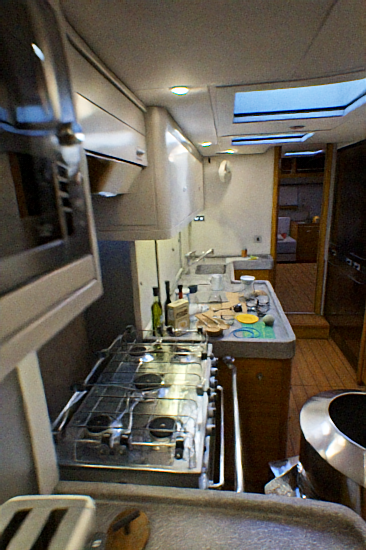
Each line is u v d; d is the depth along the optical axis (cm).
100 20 68.4
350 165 293.7
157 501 83.1
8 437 69.5
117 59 85.4
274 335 172.9
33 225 45.5
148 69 92.7
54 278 50.7
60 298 52.5
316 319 370.5
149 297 191.0
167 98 122.6
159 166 139.8
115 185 105.3
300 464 119.5
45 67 43.6
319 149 498.4
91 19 68.3
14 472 72.1
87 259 62.6
